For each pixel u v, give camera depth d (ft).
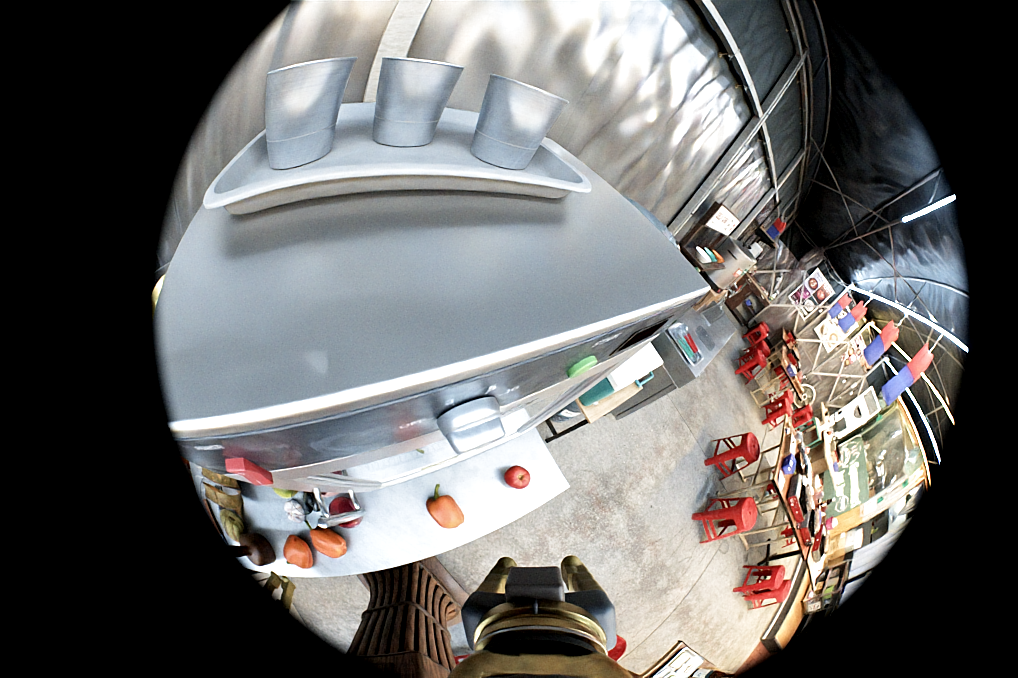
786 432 4.898
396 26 0.406
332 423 0.169
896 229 2.176
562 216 0.591
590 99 1.458
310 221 0.245
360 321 0.219
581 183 0.615
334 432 0.186
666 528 4.226
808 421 8.368
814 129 3.082
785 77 1.376
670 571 3.343
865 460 4.688
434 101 0.427
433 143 0.568
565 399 1.289
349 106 0.456
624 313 0.446
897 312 3.863
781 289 13.889
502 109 0.481
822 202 7.091
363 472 1.063
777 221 6.058
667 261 0.737
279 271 0.180
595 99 1.481
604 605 0.218
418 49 0.643
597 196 0.839
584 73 1.228
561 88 1.293
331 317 0.201
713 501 4.803
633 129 1.889
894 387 1.664
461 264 0.343
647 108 1.736
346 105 0.445
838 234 7.649
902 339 3.814
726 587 2.922
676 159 2.552
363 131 0.470
